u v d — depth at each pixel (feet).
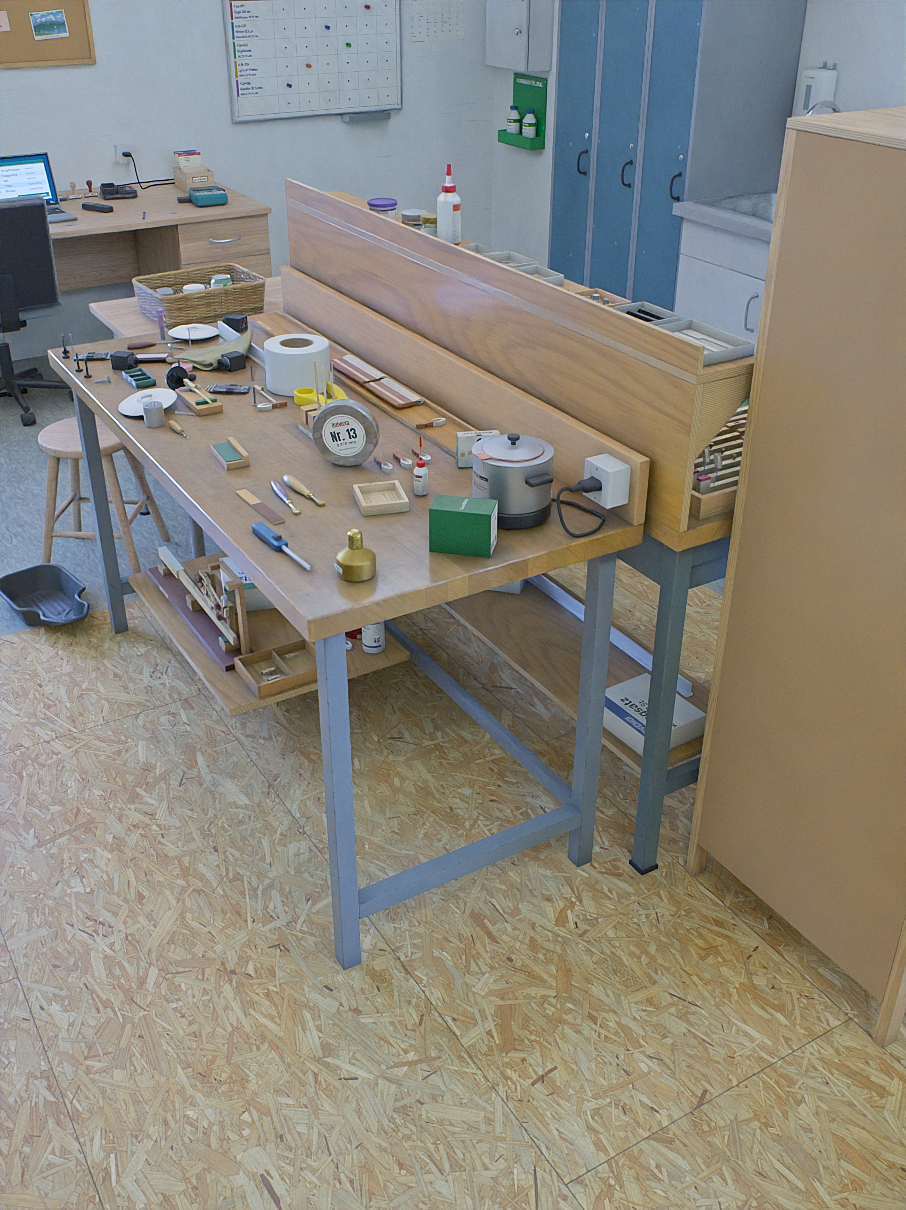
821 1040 7.369
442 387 8.908
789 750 7.335
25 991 7.682
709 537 7.298
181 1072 7.150
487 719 9.402
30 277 15.310
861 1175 6.581
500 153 21.023
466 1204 6.426
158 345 10.291
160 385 9.423
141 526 13.496
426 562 6.872
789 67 14.902
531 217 20.720
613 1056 7.261
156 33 17.477
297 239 10.783
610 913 8.299
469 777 9.599
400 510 7.437
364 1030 7.423
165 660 11.083
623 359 7.168
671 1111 6.929
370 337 9.729
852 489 6.352
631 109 15.414
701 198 15.083
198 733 10.100
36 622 11.571
